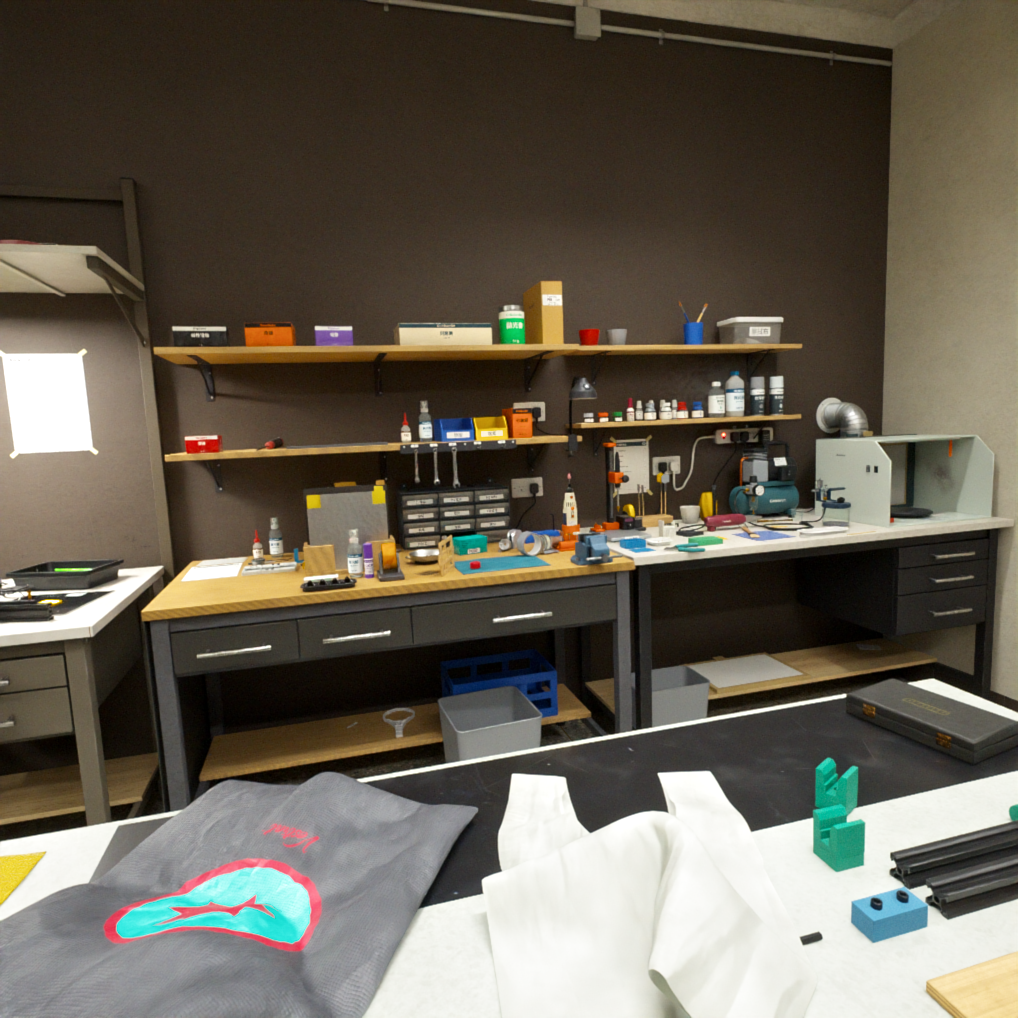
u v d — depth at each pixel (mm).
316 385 2276
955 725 759
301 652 1724
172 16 2047
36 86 1974
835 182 2732
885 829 622
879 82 2737
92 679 1556
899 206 2761
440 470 2423
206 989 388
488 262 2388
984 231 2421
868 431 2662
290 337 1974
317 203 2215
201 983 393
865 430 2686
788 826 633
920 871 552
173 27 2051
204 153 2110
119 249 2076
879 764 735
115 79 2025
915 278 2712
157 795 2212
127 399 2127
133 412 2136
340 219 2239
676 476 2683
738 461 2752
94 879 596
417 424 2382
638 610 2056
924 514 2435
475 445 2138
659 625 2736
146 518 2179
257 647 1653
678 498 2696
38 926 472
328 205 2225
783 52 2593
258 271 2189
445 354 2185
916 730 780
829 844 572
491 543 2327
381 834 636
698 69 2521
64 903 506
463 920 529
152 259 2103
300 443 2283
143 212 2083
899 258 2779
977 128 2418
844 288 2799
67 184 2021
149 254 2100
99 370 2097
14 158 1979
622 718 1999
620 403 2583
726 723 848
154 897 555
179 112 2080
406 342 2108
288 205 2192
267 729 2284
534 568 1897
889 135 2777
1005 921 505
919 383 2730
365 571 1858
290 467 2282
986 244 2418
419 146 2282
